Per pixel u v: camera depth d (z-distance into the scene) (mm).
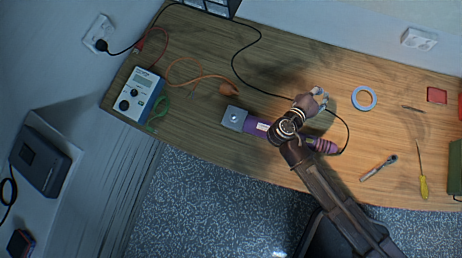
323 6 985
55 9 568
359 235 505
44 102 545
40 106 527
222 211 1299
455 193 750
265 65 1052
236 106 927
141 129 796
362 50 1154
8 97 406
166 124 831
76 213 639
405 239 1300
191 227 1190
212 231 1204
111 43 863
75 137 687
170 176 1364
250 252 1162
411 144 923
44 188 346
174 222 1184
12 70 424
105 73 850
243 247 1175
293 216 1351
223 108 913
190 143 809
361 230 488
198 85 949
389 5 871
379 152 892
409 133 951
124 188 1026
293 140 648
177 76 953
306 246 1072
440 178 841
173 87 923
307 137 828
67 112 649
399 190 805
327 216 534
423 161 882
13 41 426
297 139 655
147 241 1055
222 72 1001
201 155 791
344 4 949
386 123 969
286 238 1254
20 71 453
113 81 877
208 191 1361
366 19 983
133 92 814
